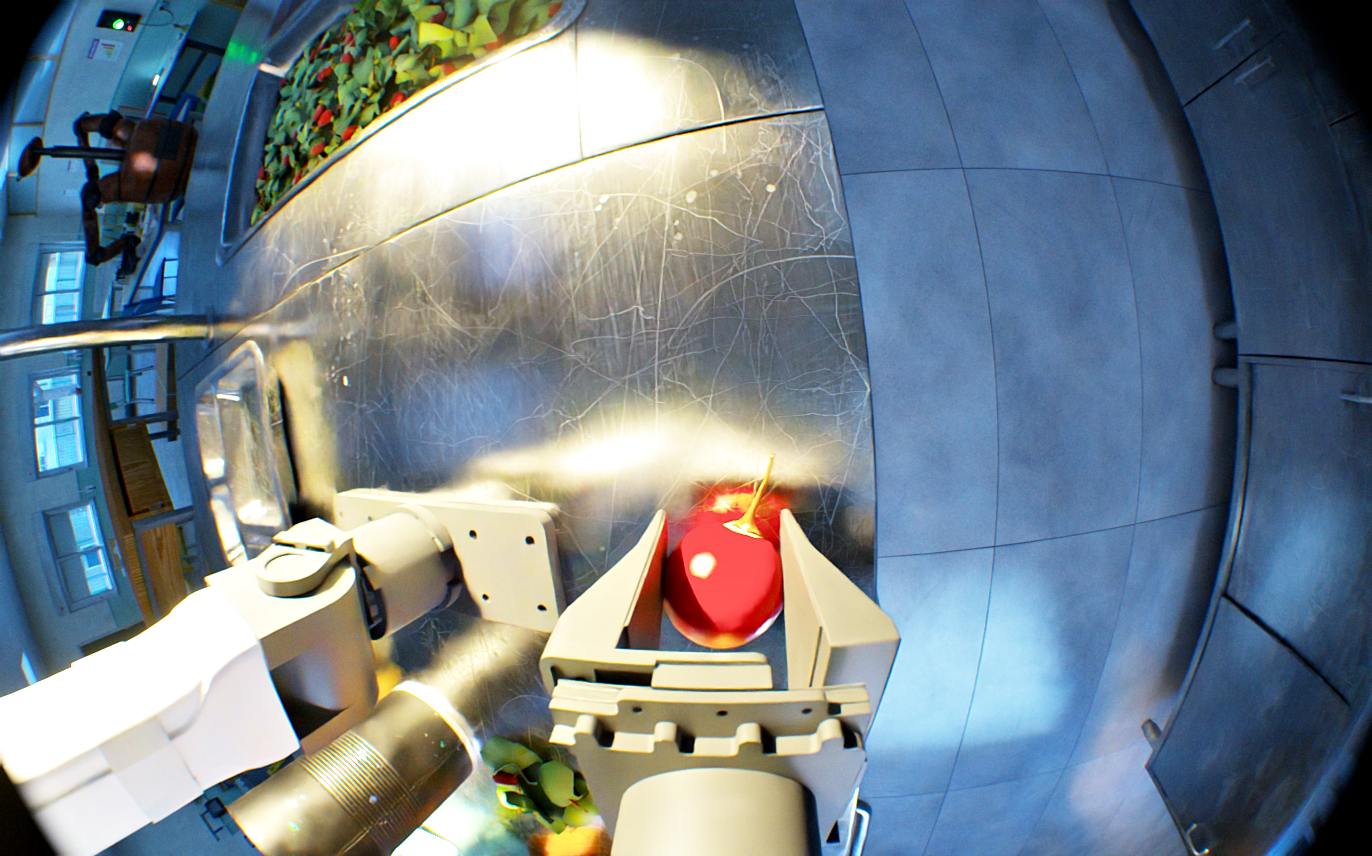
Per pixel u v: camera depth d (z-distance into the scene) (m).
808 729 0.097
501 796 0.277
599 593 0.136
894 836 1.113
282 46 0.302
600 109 0.200
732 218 0.191
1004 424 0.909
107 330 0.214
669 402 0.211
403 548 0.220
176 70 1.470
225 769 0.080
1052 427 0.873
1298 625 0.261
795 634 0.149
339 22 0.314
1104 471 0.837
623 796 0.105
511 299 0.227
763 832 0.080
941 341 0.930
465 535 0.245
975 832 1.024
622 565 0.150
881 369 0.978
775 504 0.204
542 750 0.273
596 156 0.207
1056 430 0.870
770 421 0.200
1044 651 0.924
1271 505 0.438
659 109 0.192
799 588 0.145
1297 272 0.279
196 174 0.381
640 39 0.188
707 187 0.192
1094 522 0.857
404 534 0.227
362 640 0.164
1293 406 0.364
